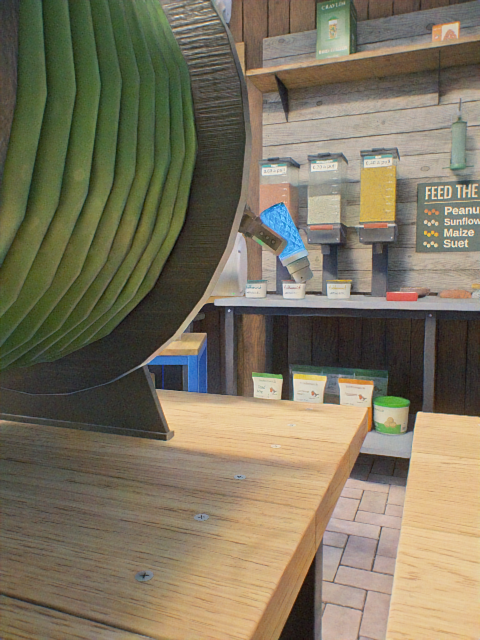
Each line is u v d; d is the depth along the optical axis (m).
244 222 0.556
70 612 0.219
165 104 0.332
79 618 0.214
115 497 0.331
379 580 1.586
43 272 0.275
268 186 2.645
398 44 2.650
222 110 0.380
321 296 2.674
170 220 0.364
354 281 2.831
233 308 2.391
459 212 2.604
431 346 2.089
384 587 1.550
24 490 0.342
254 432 0.469
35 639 0.201
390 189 2.432
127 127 0.295
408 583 0.238
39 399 0.494
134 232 0.331
